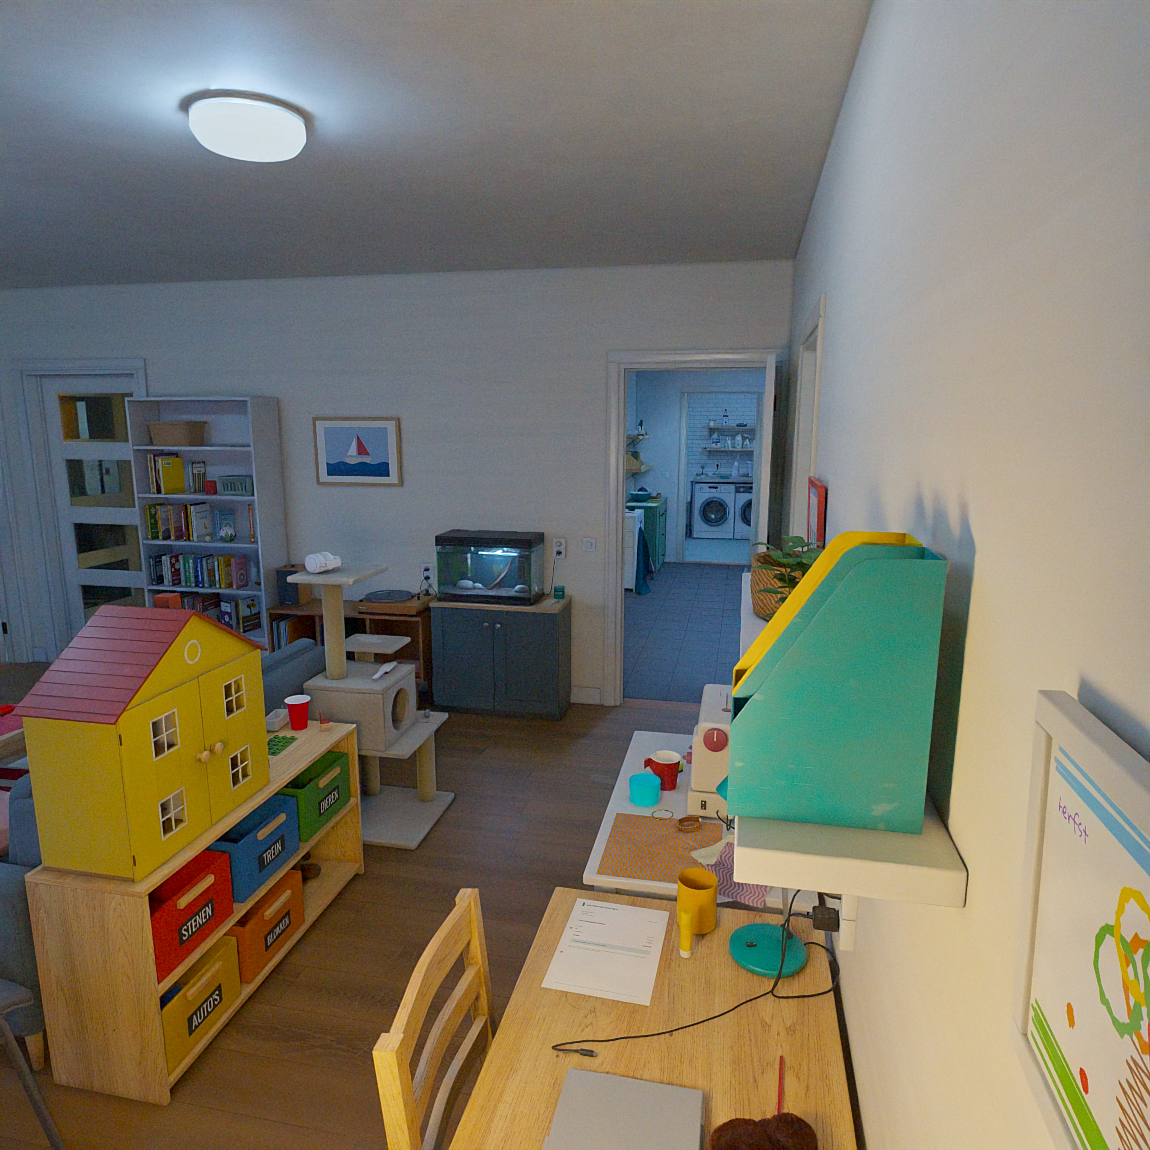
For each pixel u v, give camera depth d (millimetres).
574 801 3871
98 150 2666
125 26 1820
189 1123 2101
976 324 820
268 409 5151
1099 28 551
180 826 2216
